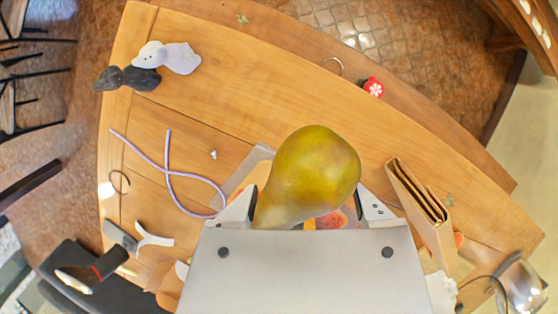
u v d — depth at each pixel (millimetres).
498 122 925
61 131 1143
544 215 500
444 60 909
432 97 990
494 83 915
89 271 309
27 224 1711
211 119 327
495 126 943
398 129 321
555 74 465
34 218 1614
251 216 148
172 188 378
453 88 961
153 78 279
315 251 98
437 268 434
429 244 264
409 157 338
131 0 253
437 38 869
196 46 285
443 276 439
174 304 519
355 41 918
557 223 418
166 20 268
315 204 129
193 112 323
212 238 107
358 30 896
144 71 269
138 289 1553
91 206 1388
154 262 471
